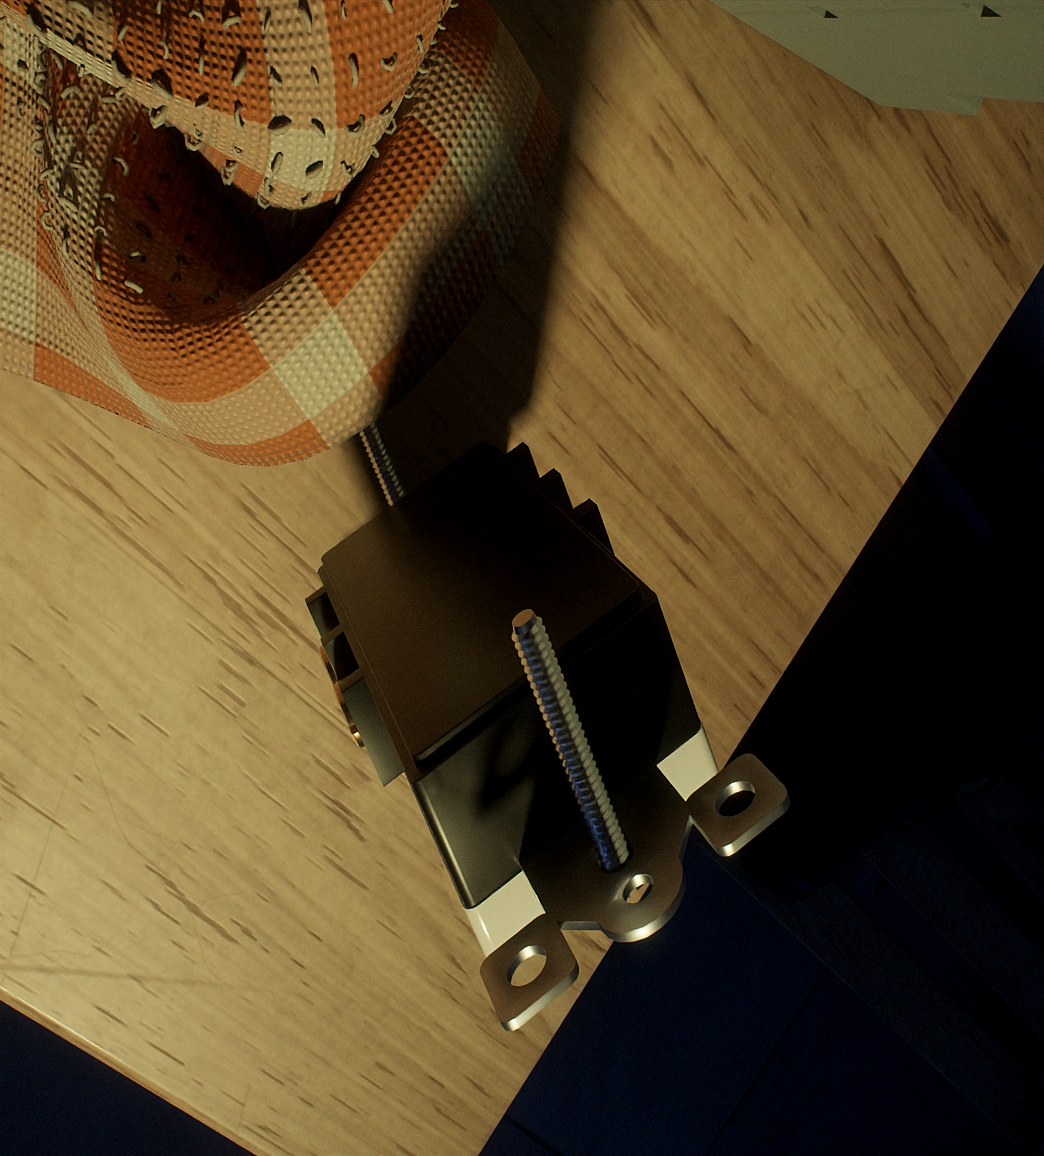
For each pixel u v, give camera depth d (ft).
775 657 0.826
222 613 0.693
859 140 0.754
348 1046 0.788
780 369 0.774
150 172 0.566
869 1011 4.591
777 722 2.462
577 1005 4.140
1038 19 0.486
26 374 0.609
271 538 0.692
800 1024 4.493
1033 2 0.471
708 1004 4.327
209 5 0.491
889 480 0.822
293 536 0.696
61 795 0.687
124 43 0.477
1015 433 2.771
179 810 0.712
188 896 0.727
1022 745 2.372
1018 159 0.795
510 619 0.483
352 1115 0.802
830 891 2.693
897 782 2.414
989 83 0.599
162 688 0.692
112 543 0.664
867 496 0.819
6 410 0.630
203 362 0.524
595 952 0.835
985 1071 2.995
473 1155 0.843
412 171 0.530
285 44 0.487
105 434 0.649
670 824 0.434
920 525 2.536
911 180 0.773
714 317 0.750
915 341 0.802
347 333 0.535
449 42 0.549
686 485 0.772
